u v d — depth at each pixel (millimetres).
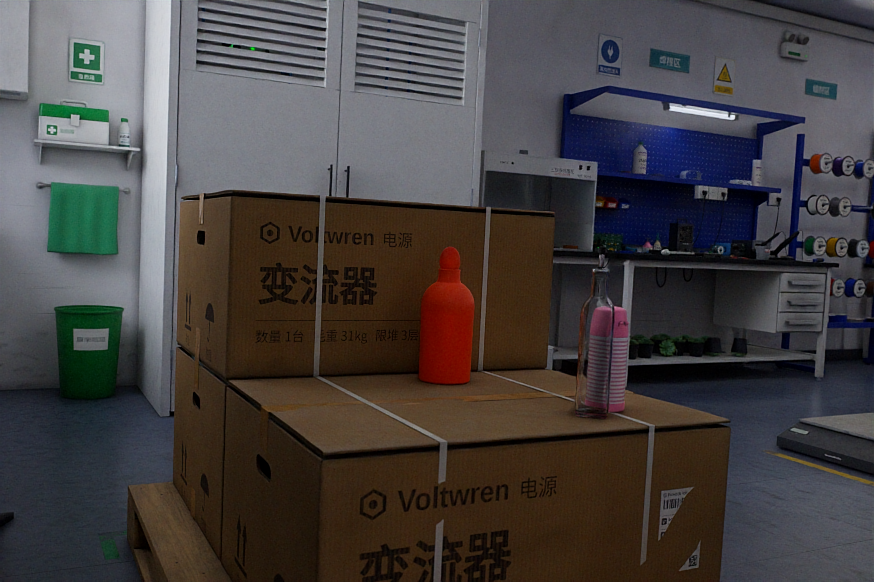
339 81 3845
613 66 5500
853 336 6836
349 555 1169
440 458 1223
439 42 4079
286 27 3727
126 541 2156
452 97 4446
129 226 4211
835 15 6289
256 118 3685
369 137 3935
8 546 2084
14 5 3653
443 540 1237
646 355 5086
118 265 4202
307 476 1188
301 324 1720
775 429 3939
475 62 4160
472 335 1752
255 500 1445
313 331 1733
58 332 3876
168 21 3523
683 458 1445
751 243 5752
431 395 1591
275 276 1687
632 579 1413
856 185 6702
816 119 6428
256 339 1679
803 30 6285
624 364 1507
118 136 4045
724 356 5369
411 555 1214
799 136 5982
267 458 1376
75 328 3830
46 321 4072
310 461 1177
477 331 1914
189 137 3561
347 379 1722
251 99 3668
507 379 1813
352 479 1162
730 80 5983
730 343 6202
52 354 4096
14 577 1904
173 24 3490
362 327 1783
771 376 5678
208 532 1784
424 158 4075
